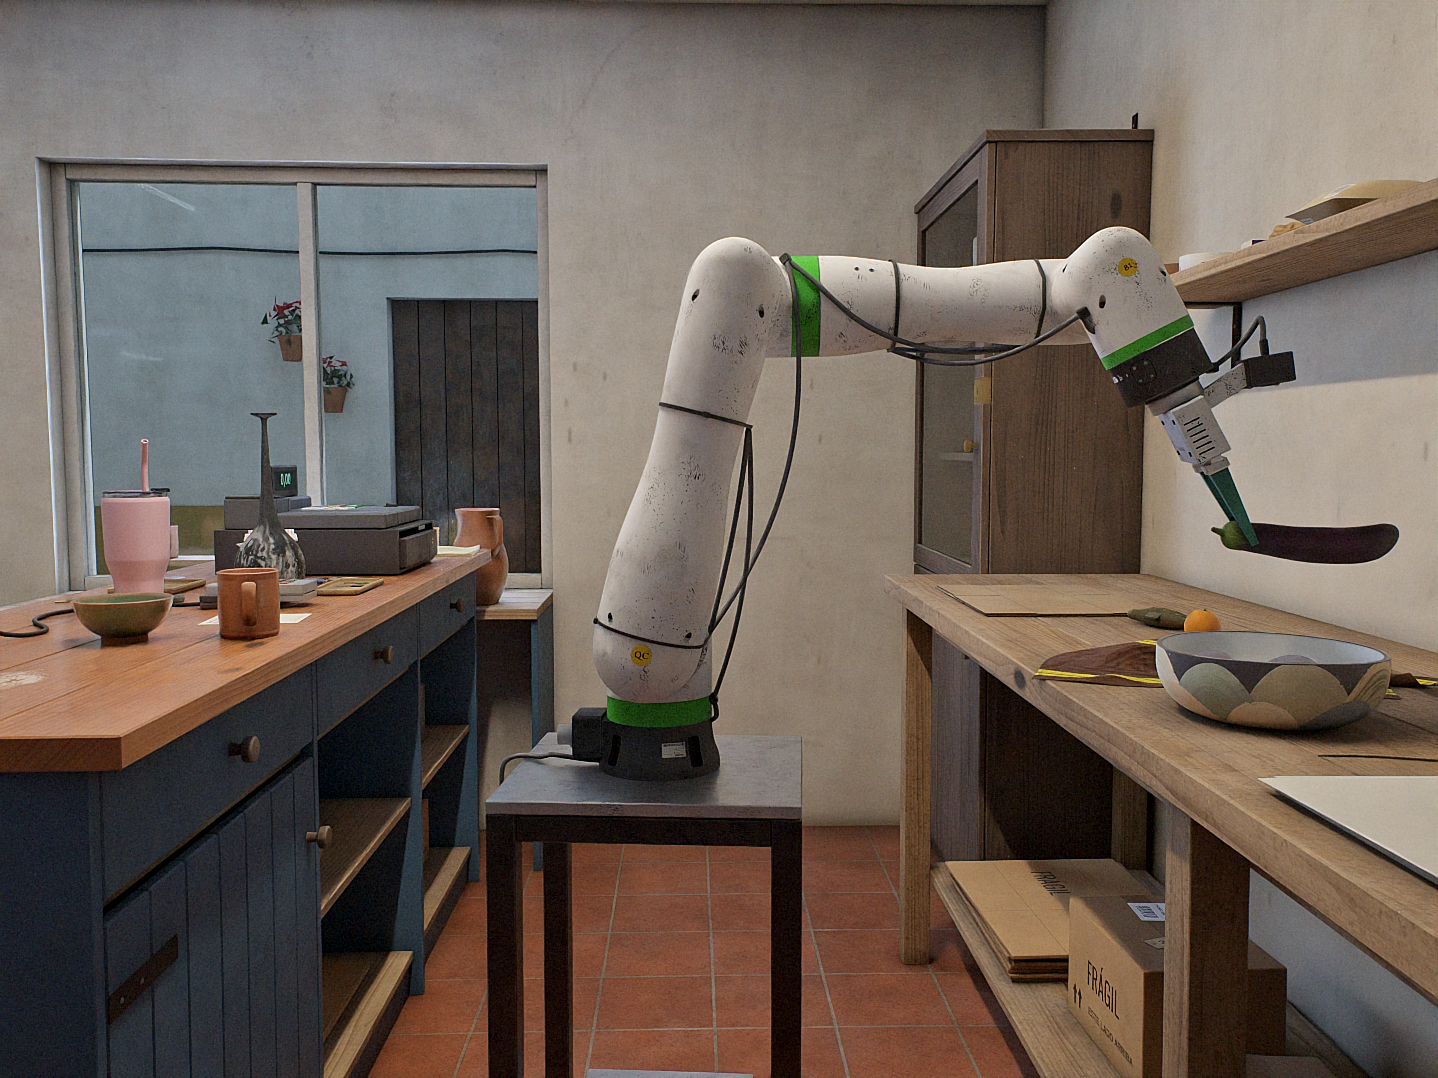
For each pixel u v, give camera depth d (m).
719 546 1.335
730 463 1.329
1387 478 1.880
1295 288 2.161
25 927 1.202
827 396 3.737
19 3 3.585
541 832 1.407
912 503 3.769
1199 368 1.328
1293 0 2.176
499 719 3.783
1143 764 1.212
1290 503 2.178
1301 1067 1.654
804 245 3.700
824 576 3.779
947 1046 2.435
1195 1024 1.212
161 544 1.941
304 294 3.747
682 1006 2.605
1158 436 2.782
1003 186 2.815
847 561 3.777
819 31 3.654
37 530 3.699
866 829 3.803
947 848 3.271
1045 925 2.344
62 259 3.719
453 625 2.997
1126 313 1.329
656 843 1.399
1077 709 1.416
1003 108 3.687
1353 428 1.974
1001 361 2.845
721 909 3.147
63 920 1.202
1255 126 2.315
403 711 2.615
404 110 3.637
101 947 1.220
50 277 3.695
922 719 2.772
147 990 1.322
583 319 3.698
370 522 2.611
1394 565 1.862
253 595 1.714
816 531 3.767
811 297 1.453
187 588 2.341
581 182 3.667
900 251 3.710
